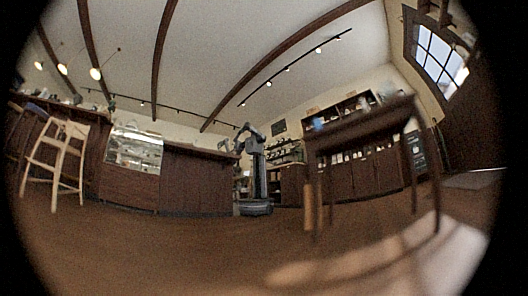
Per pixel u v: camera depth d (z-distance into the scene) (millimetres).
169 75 1747
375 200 989
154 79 1589
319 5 619
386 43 632
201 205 1417
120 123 1994
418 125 194
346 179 1580
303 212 1605
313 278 237
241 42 1391
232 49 1510
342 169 1678
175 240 550
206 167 1631
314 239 560
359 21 585
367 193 1204
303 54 1551
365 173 1317
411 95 194
